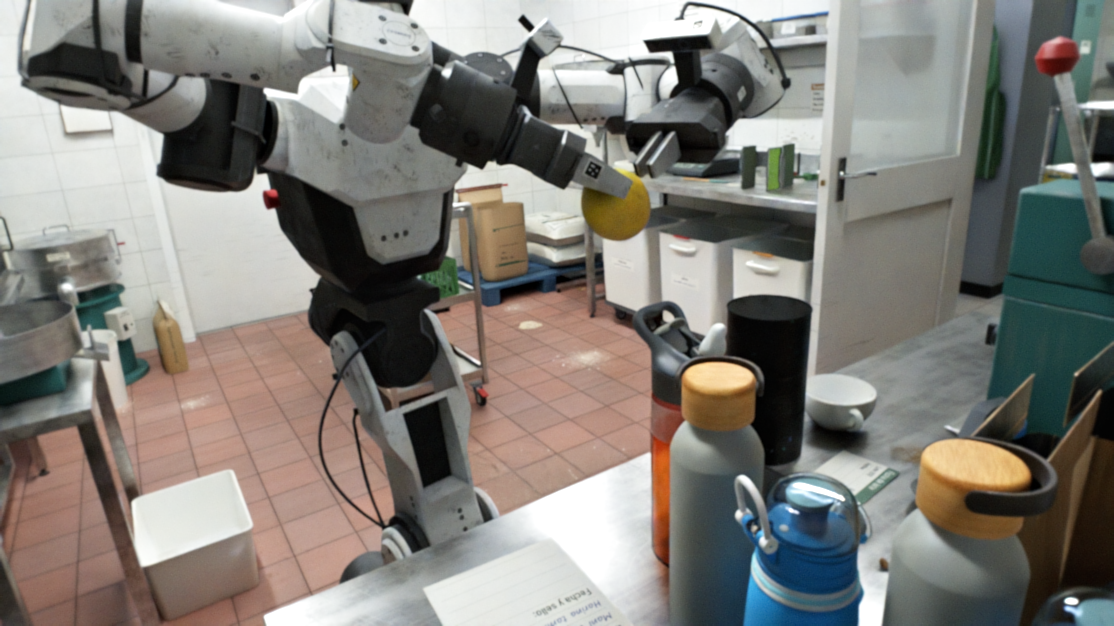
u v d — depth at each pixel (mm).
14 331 1771
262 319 4427
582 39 4613
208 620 1822
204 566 1833
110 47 533
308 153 860
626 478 826
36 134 3424
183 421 3023
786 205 2652
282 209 1061
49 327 1556
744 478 418
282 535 2177
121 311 3384
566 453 2580
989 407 758
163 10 533
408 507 1095
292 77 588
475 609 626
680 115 764
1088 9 4759
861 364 1109
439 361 1138
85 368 1735
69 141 3511
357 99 636
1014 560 362
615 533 725
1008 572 359
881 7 2175
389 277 1006
